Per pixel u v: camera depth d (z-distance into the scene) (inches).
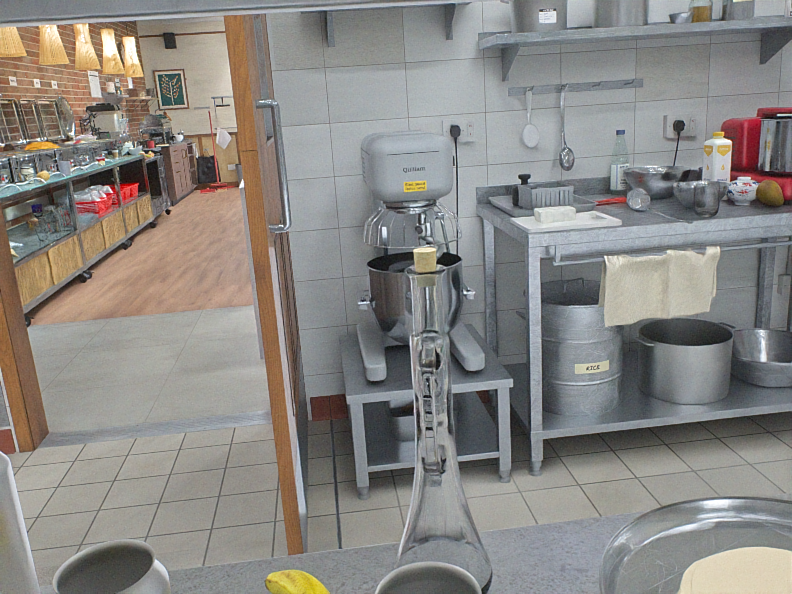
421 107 108.34
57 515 95.49
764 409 98.39
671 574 24.94
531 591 24.73
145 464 107.88
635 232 87.53
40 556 86.70
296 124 106.89
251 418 121.31
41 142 248.29
